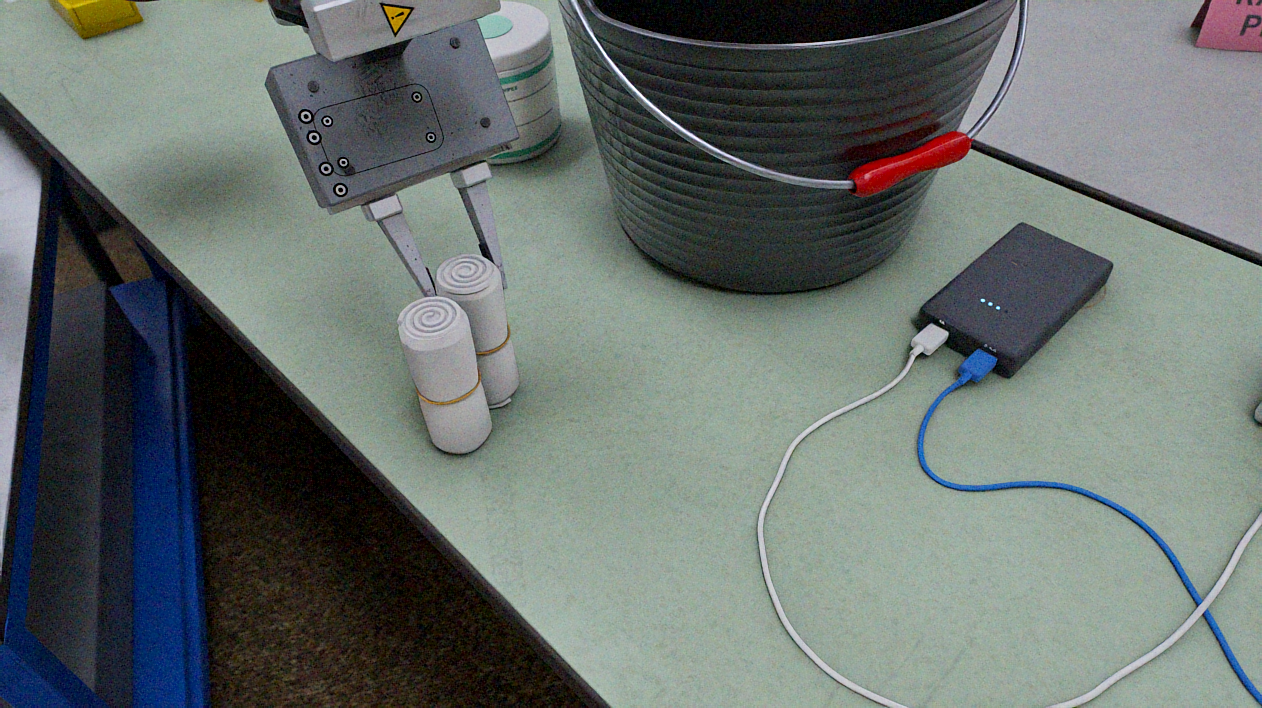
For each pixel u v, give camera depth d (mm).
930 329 652
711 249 672
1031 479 577
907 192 655
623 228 775
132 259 1965
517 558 550
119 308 1551
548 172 838
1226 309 677
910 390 633
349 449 623
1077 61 939
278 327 704
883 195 637
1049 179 812
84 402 1329
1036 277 674
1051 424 607
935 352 658
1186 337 659
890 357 656
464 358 549
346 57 430
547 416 629
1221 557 534
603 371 657
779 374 648
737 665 497
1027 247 699
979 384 634
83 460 1252
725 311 697
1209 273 705
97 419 1304
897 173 589
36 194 1112
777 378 646
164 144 895
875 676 490
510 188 823
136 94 966
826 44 518
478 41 546
